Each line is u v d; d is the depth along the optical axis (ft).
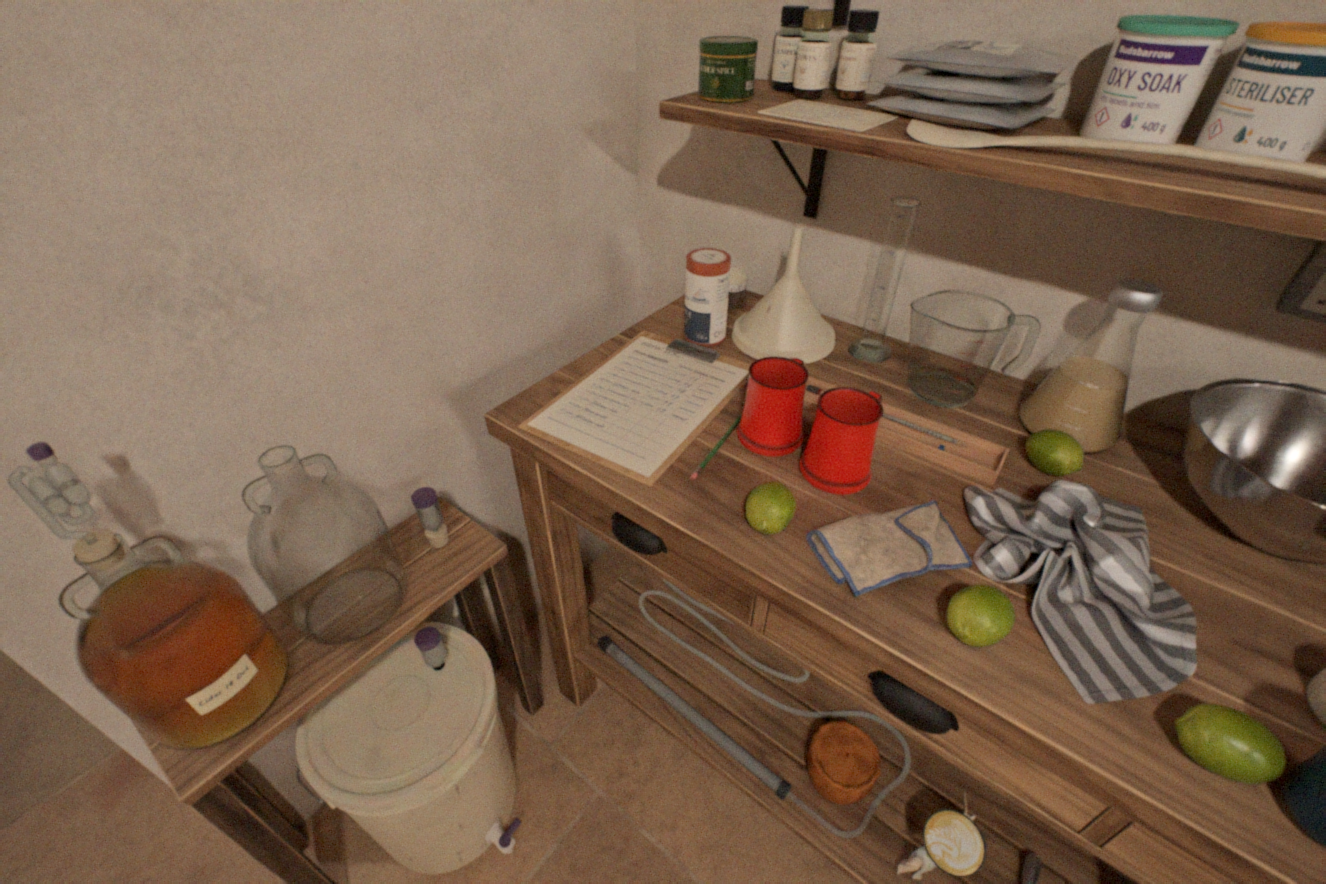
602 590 5.579
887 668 2.072
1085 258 2.820
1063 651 2.000
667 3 3.450
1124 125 2.190
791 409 2.631
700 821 4.126
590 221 3.999
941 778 3.677
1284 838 1.596
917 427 2.845
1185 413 2.881
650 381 3.196
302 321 2.798
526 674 4.343
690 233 4.153
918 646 2.026
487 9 2.902
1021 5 2.520
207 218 2.361
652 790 4.275
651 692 4.095
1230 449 2.606
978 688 1.913
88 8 1.905
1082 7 2.410
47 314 2.109
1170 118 2.140
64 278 2.107
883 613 2.124
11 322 2.047
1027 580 2.176
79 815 4.156
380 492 3.527
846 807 3.555
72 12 1.882
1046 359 3.143
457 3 2.782
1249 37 1.980
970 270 3.157
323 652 3.026
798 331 3.336
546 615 4.134
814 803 3.572
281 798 3.863
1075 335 3.005
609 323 4.579
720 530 2.420
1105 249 2.756
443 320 3.401
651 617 4.544
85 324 2.199
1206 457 2.255
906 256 3.325
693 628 4.481
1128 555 2.184
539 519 3.431
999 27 2.599
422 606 3.233
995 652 2.009
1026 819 3.507
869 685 2.393
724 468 2.701
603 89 3.648
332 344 2.953
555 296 4.018
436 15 2.730
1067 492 2.333
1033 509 2.409
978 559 2.283
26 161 1.930
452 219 3.197
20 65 1.843
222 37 2.184
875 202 3.284
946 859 3.017
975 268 3.137
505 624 3.929
